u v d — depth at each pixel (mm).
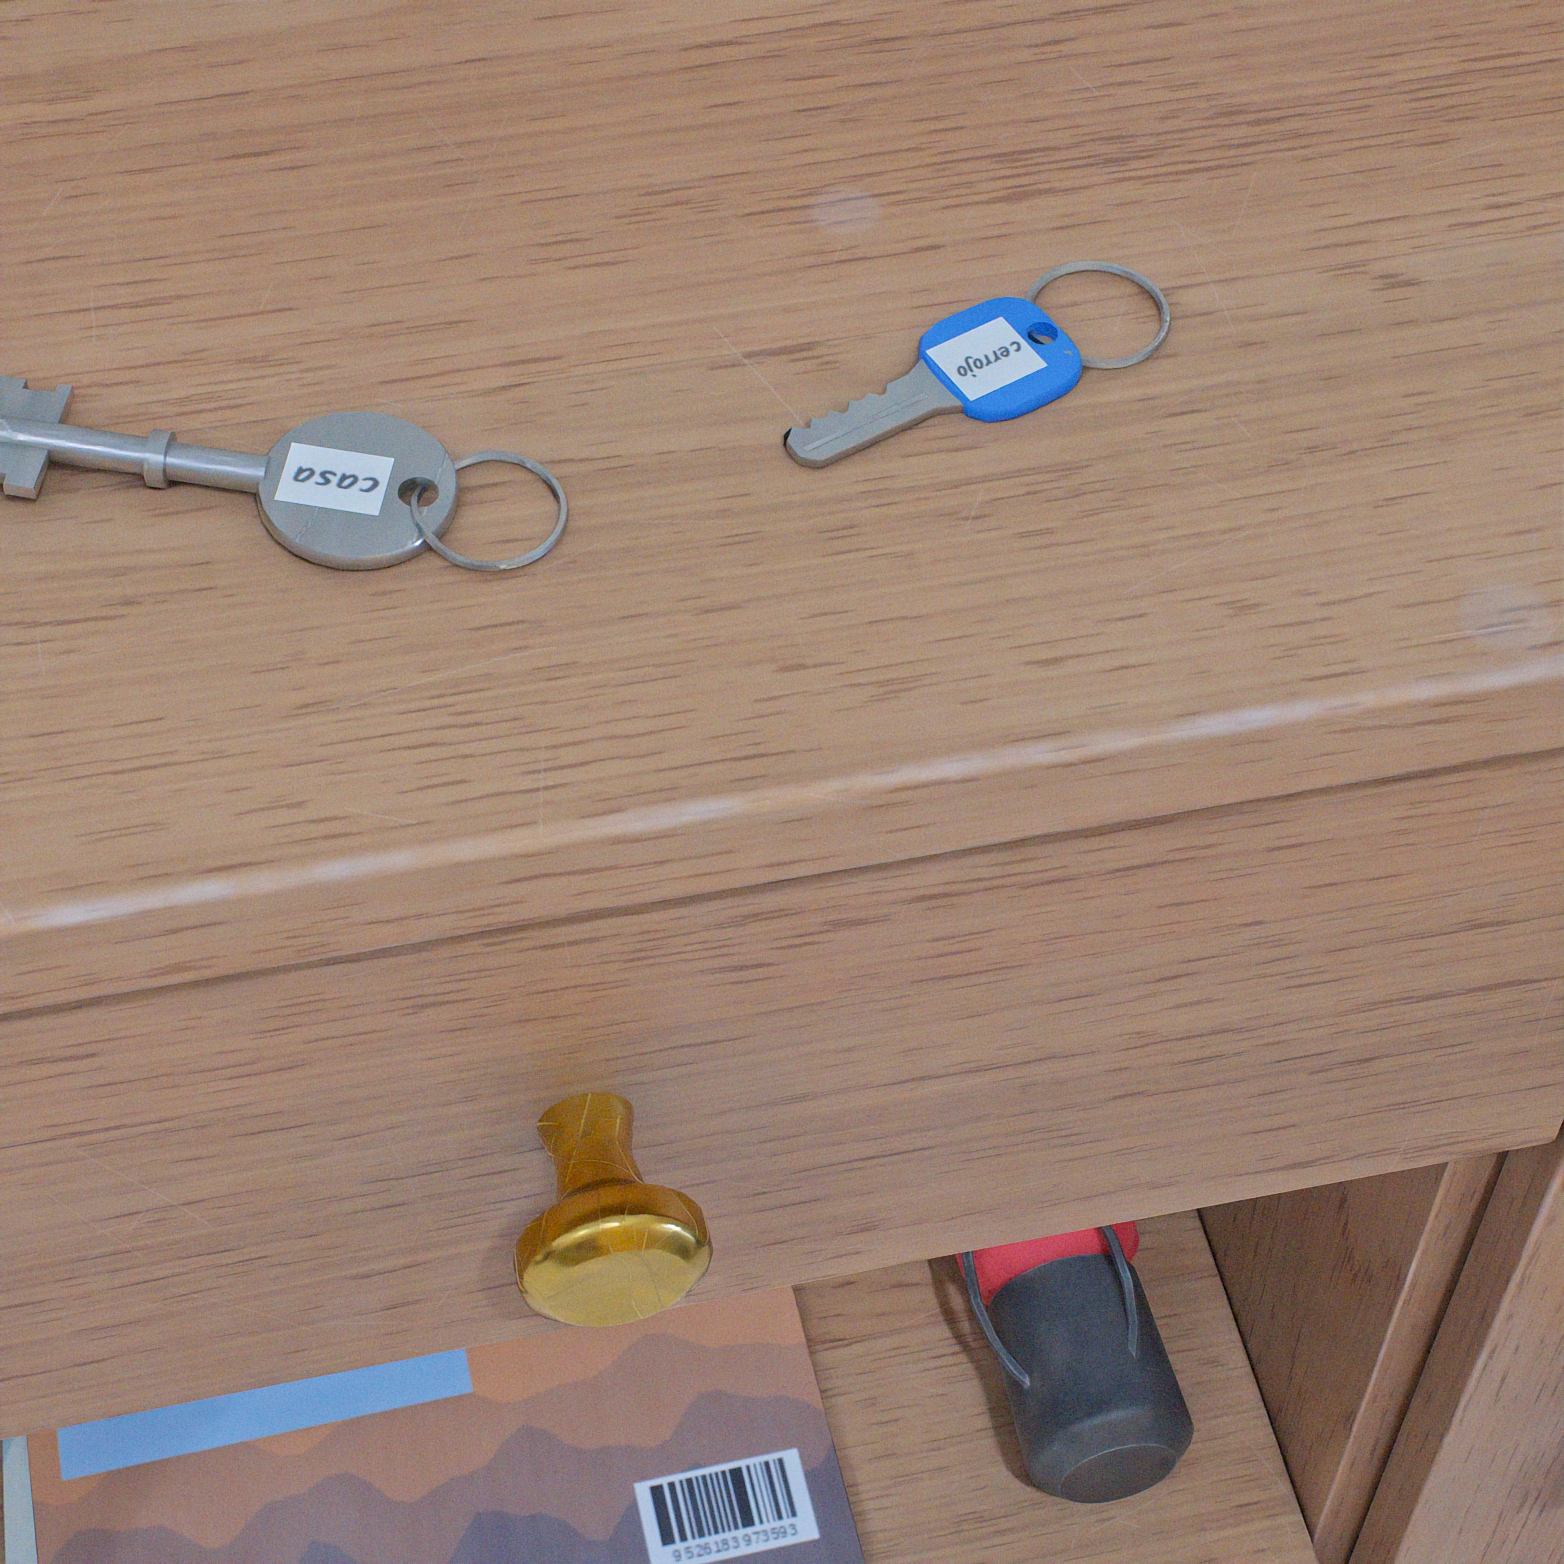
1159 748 451
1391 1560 772
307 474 470
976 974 512
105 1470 796
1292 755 460
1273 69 539
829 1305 837
